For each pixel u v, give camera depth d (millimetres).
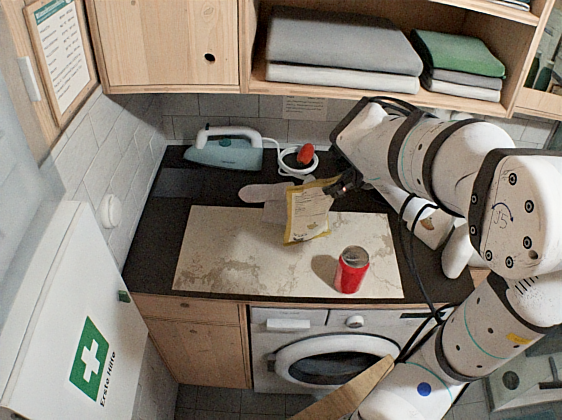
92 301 556
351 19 931
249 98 1244
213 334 1150
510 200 255
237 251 1051
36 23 509
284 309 1027
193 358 1308
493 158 278
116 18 680
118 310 665
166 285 963
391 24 933
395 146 464
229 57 751
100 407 549
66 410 437
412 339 588
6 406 317
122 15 677
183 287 961
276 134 1344
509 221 257
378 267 1028
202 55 747
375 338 1138
